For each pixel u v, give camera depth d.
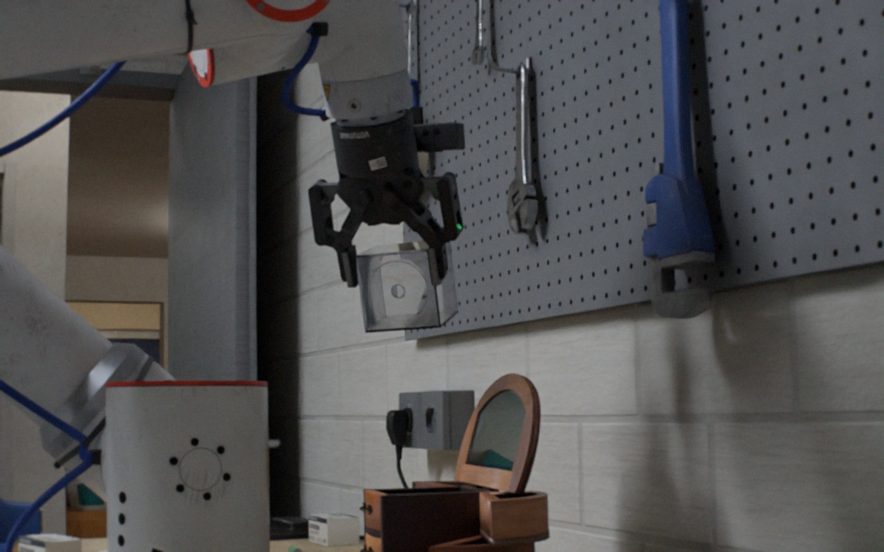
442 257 1.085
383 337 1.927
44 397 0.896
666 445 1.167
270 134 2.638
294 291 2.422
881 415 0.892
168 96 3.318
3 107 4.329
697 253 1.030
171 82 3.239
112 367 0.907
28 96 4.370
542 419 1.416
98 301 10.625
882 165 0.868
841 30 0.911
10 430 4.203
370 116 1.018
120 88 3.216
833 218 0.918
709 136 1.077
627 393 1.238
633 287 1.193
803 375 0.979
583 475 1.321
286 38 0.891
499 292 1.482
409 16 1.752
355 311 2.061
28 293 0.902
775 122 0.988
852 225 0.898
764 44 1.002
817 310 0.965
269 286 2.610
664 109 1.090
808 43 0.948
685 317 1.048
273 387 2.560
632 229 1.198
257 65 0.957
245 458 0.797
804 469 0.973
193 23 0.813
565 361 1.364
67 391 0.897
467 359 1.619
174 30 0.835
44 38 0.796
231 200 2.331
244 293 2.283
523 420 1.049
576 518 1.329
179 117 3.081
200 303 2.672
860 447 0.911
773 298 1.019
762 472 1.025
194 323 2.752
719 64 1.064
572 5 1.322
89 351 0.912
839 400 0.936
